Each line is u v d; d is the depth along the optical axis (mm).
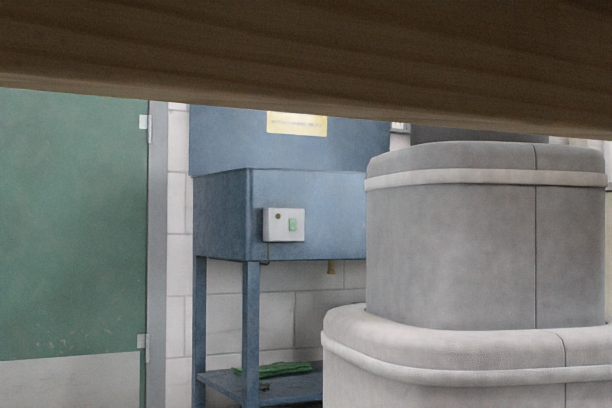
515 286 584
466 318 576
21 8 218
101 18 229
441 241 582
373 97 277
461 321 577
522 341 545
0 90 2335
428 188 590
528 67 315
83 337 2446
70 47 225
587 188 606
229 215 2236
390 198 645
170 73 240
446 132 633
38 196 2385
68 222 2428
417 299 597
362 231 2295
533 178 587
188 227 2621
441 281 581
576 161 602
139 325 2535
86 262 2454
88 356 2452
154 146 2561
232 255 2209
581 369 552
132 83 235
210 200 2389
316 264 2865
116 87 239
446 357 535
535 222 590
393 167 640
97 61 229
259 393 2222
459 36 297
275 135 2722
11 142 2348
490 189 580
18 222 2355
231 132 2639
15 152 2353
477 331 571
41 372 2381
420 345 544
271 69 257
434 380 534
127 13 233
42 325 2385
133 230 2530
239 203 2165
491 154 581
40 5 221
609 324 618
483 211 579
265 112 2700
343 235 2262
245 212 2125
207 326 2649
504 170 581
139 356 2533
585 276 604
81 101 2453
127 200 2522
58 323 2409
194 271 2537
